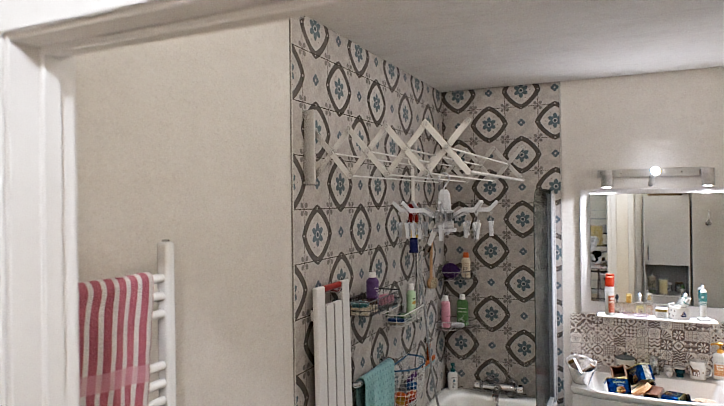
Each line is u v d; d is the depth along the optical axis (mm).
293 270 2060
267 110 1936
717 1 2065
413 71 3142
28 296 795
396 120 3012
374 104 2749
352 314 2404
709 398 3000
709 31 2442
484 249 3652
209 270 1655
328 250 2303
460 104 3716
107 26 723
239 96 1796
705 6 2118
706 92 3142
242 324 1794
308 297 2153
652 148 3254
